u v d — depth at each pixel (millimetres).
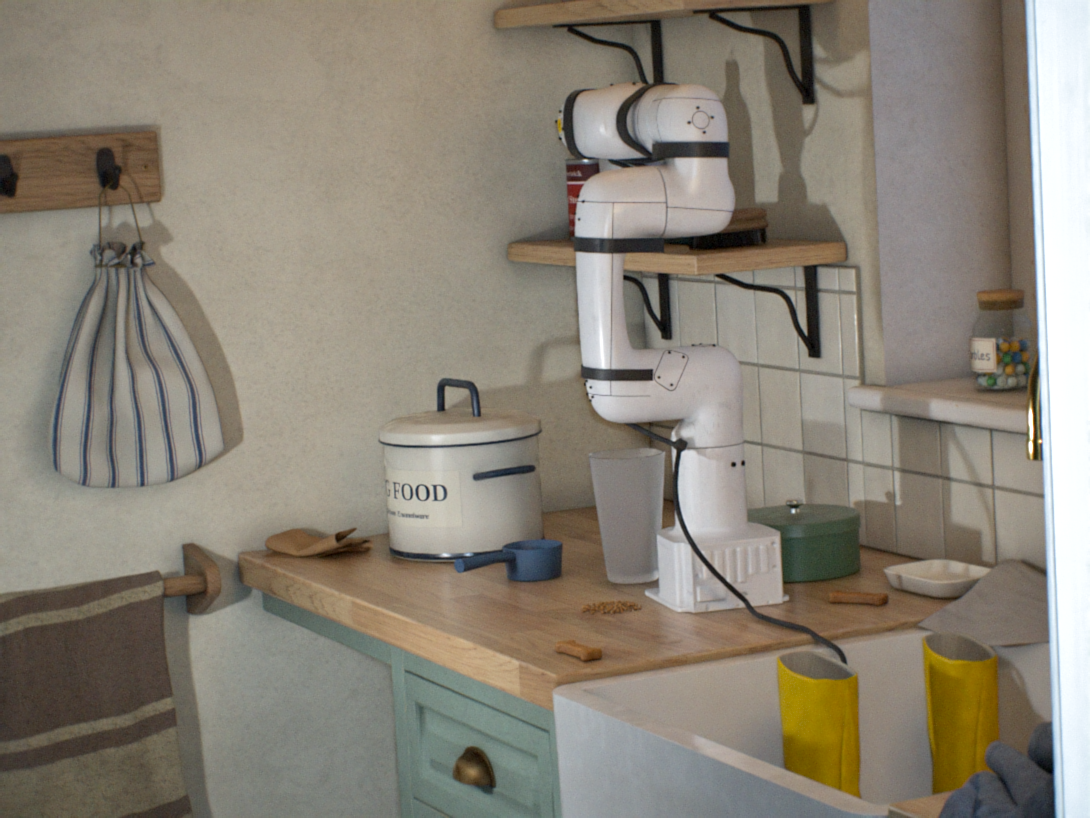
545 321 3733
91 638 3388
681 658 2776
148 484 3462
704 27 3573
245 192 3533
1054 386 646
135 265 3393
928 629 2879
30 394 3432
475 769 2969
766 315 3487
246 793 3601
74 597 3383
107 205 3437
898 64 3239
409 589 3230
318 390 3598
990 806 2066
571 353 3754
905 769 2868
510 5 3672
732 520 3028
